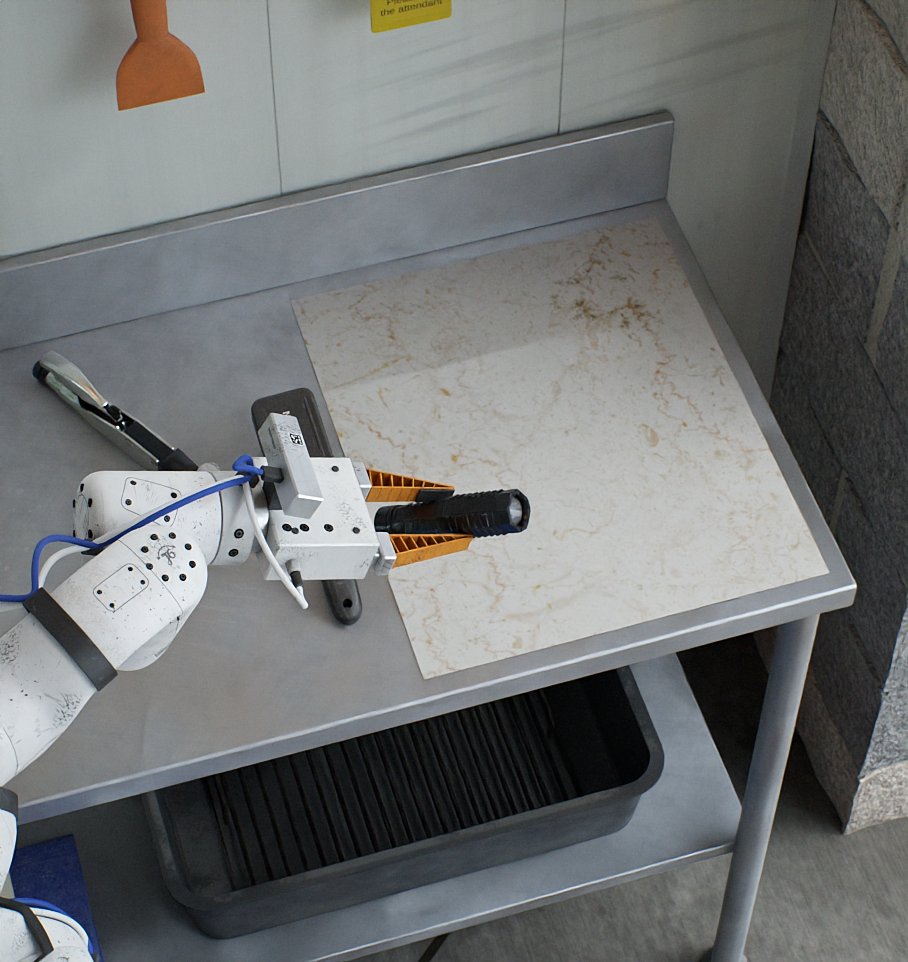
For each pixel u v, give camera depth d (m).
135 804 2.828
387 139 2.471
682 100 2.557
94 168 2.377
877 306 2.622
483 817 2.813
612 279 2.571
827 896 3.110
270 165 2.448
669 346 2.515
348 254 2.557
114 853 2.789
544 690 2.917
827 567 2.348
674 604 2.321
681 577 2.340
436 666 2.279
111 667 1.755
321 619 2.312
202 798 2.827
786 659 2.442
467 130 2.496
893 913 3.095
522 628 2.305
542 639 2.297
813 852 3.149
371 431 2.448
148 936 2.725
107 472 1.881
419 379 2.489
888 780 3.076
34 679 1.747
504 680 2.273
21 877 2.729
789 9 2.497
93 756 2.221
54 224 2.421
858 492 2.805
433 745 2.857
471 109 2.473
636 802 2.756
